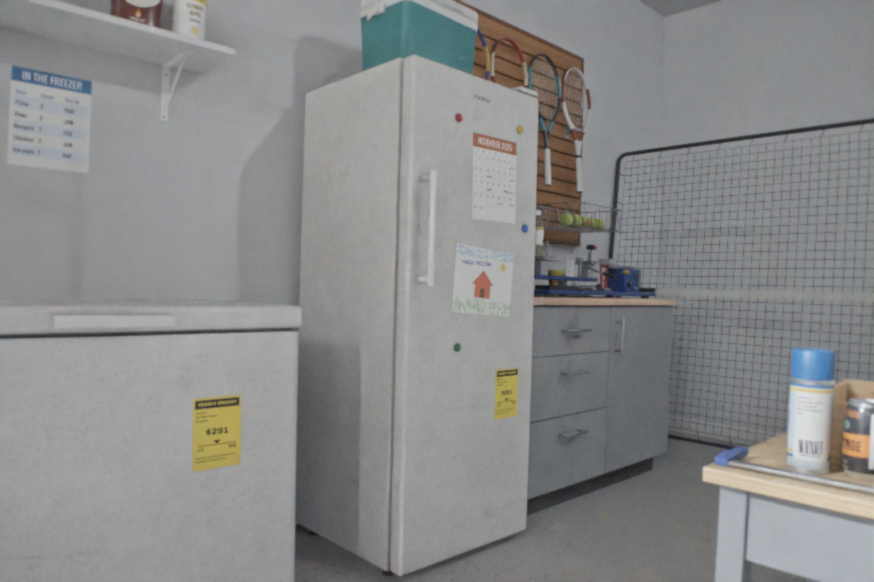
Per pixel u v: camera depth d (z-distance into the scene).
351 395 2.071
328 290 2.176
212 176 2.152
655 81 4.200
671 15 4.236
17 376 1.211
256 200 2.266
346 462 2.087
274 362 1.599
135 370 1.367
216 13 2.141
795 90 3.663
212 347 1.486
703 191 4.072
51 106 1.807
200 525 1.473
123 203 1.956
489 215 2.112
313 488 2.230
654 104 4.195
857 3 3.417
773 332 3.745
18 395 1.213
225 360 1.509
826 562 0.940
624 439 2.920
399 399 1.896
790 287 3.679
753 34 3.840
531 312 2.277
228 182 2.192
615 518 2.538
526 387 2.268
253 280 2.266
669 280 4.236
